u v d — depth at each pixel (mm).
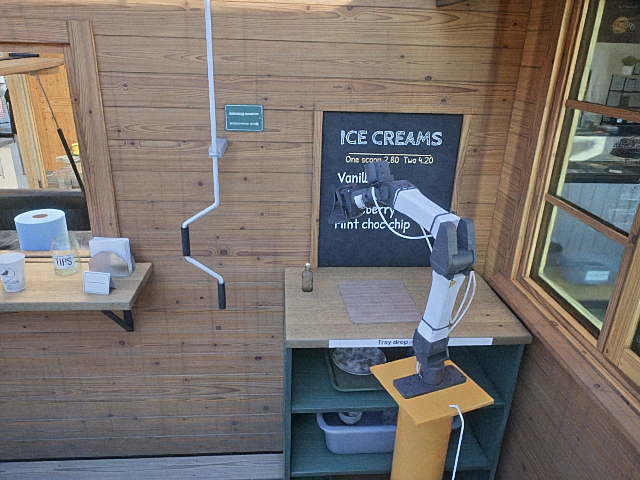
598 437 1245
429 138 1715
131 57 1557
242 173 1726
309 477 1981
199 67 1583
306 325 1485
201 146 1680
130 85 1589
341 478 1950
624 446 1151
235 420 2147
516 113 1678
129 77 1579
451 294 1161
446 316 1197
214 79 1600
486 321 1538
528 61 1597
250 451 2221
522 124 1636
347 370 1725
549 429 1471
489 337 1459
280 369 2060
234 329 1969
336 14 1551
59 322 1901
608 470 1207
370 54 1604
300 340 1416
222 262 1852
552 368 1455
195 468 2128
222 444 2194
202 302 1912
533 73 1566
